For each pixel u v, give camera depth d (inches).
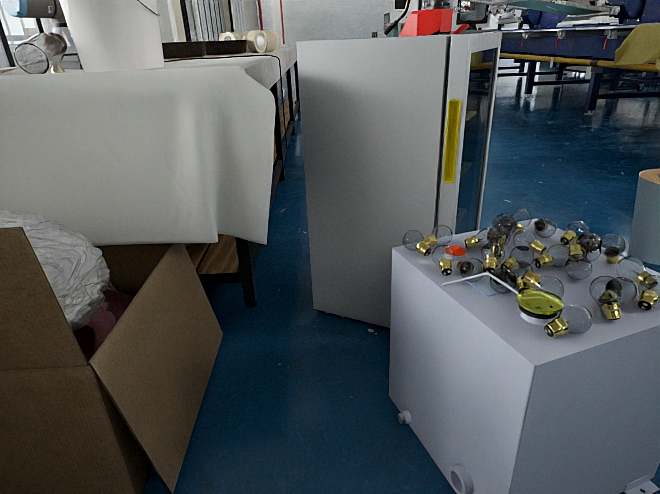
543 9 194.22
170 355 41.24
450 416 34.68
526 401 25.81
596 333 26.97
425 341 36.28
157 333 39.79
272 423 43.48
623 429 31.40
